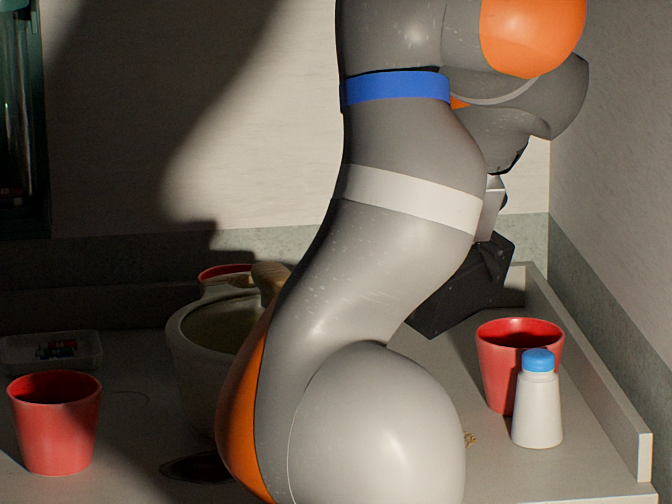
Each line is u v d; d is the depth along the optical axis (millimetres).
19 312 2659
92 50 2578
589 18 2449
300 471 1731
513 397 2371
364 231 1752
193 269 2691
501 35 1759
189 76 2606
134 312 2679
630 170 2299
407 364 1767
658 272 2207
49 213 2557
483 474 2235
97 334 2609
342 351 1766
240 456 1784
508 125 2181
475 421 2376
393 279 1762
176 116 2621
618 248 2371
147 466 2268
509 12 1751
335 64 2625
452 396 2449
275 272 2312
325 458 1716
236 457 1790
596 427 2354
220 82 2613
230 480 2230
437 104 1777
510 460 2269
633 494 2181
